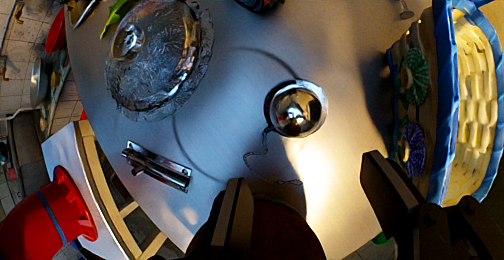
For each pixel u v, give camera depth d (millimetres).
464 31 50
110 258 235
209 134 173
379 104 154
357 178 168
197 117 172
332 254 185
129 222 1151
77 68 179
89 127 228
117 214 249
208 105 169
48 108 615
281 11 150
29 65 425
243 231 61
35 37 351
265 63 159
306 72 157
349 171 167
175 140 178
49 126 635
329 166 168
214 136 173
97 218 211
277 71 160
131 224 1151
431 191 65
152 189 190
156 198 192
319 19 148
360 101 156
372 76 151
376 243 726
